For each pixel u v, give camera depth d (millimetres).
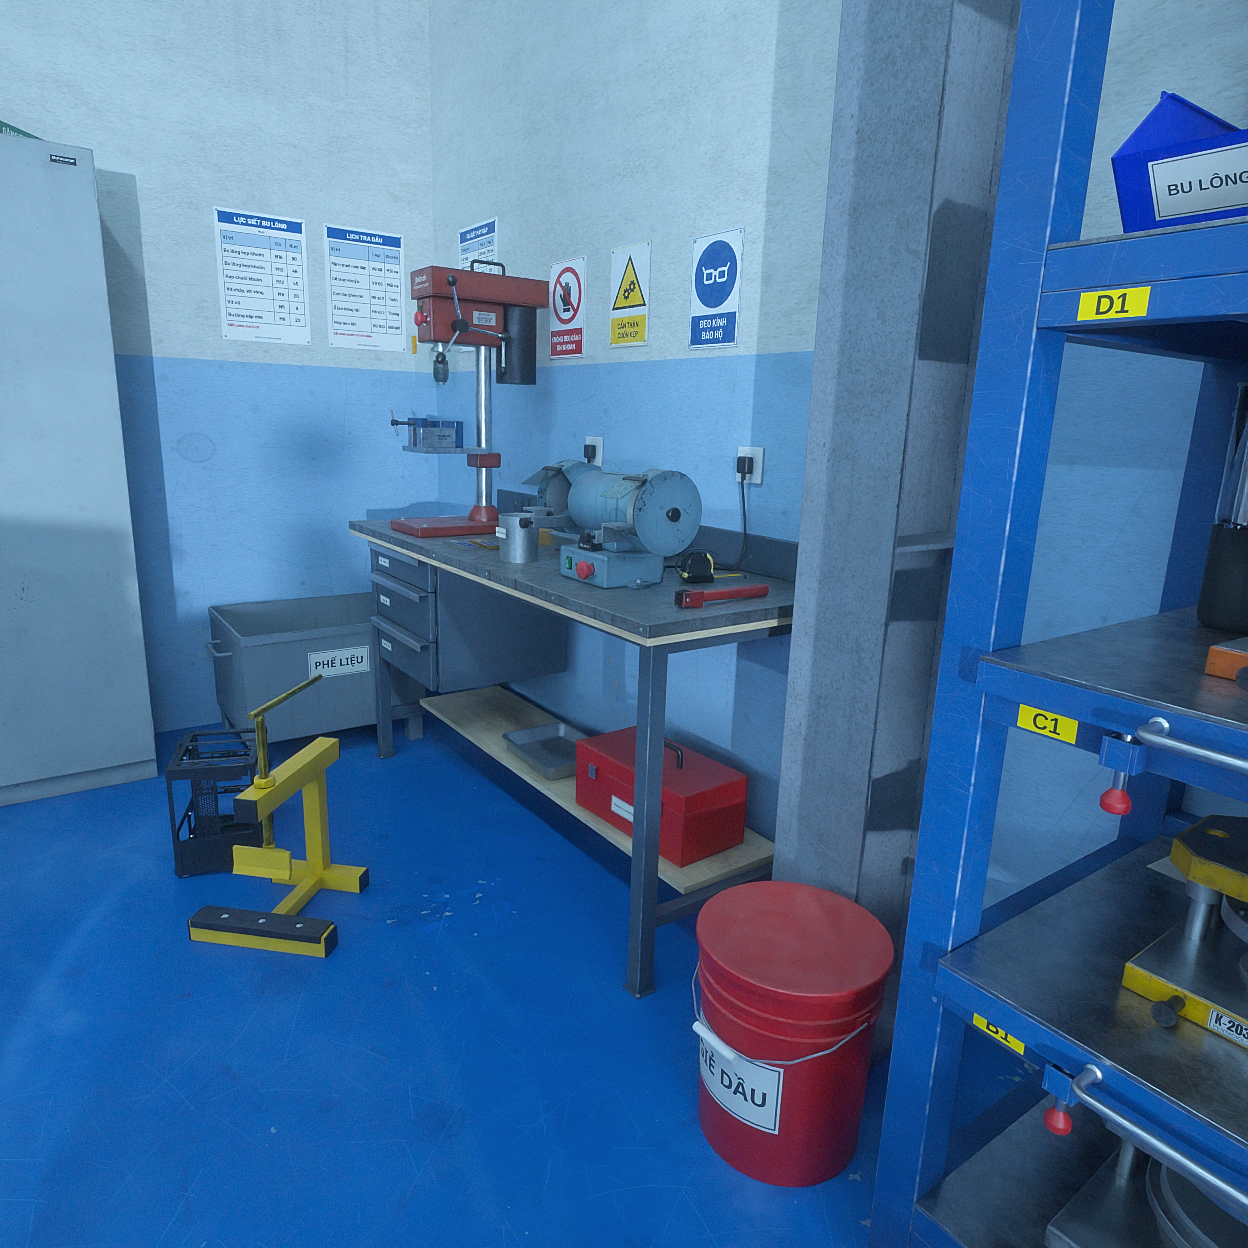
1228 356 1105
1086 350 1361
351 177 3042
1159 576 1311
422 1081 1500
